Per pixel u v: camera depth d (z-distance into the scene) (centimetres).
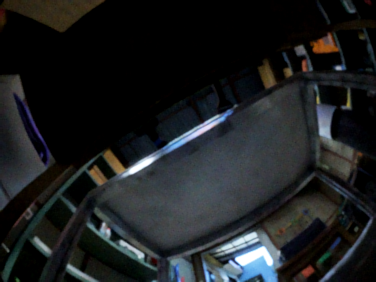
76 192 109.5
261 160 43.5
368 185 64.7
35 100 30.1
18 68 19.9
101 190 35.6
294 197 258.8
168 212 45.0
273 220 247.3
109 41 35.5
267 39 39.9
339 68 70.6
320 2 36.8
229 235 48.6
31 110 28.1
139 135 74.5
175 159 35.2
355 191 23.3
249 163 43.1
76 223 25.7
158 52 39.4
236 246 377.5
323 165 193.6
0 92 16.4
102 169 145.4
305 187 257.4
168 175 40.6
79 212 29.0
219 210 47.7
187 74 42.8
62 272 11.9
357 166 73.8
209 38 39.7
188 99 255.6
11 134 22.7
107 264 92.7
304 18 28.7
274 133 41.2
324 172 42.1
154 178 40.3
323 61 101.7
